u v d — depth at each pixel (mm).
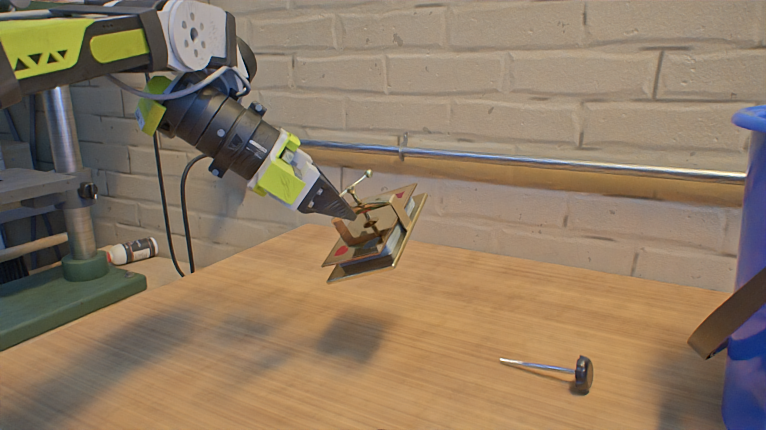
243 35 1043
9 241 1681
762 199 404
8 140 1437
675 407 501
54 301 1007
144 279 1127
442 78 870
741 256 442
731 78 685
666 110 728
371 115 949
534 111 812
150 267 1263
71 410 506
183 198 983
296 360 585
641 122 746
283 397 521
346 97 965
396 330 647
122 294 1086
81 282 1092
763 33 658
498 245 894
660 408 499
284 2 979
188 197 1233
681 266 766
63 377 559
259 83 1053
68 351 608
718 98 696
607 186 788
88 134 1355
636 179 767
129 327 661
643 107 740
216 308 709
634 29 723
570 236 832
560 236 840
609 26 736
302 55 988
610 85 753
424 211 945
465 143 878
